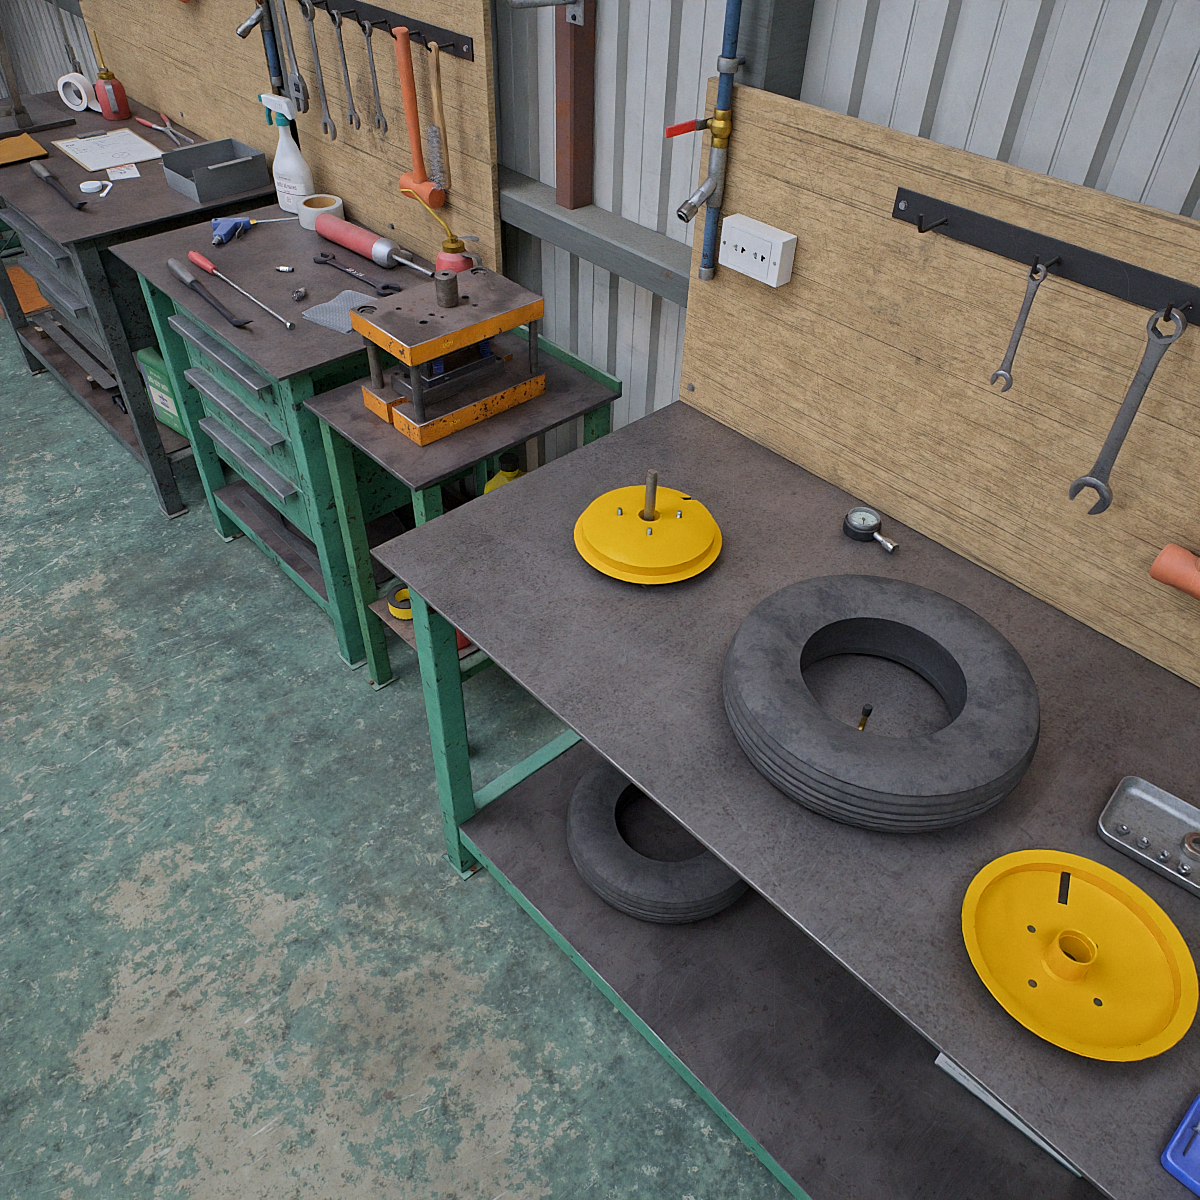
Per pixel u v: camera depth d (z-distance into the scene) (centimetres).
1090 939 98.1
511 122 199.3
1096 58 116.2
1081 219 114.2
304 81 221.1
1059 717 125.5
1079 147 122.0
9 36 411.2
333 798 215.2
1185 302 109.6
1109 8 112.9
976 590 143.6
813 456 162.8
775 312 154.8
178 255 223.0
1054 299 120.8
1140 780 115.7
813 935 102.0
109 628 252.7
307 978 184.6
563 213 187.4
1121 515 127.1
